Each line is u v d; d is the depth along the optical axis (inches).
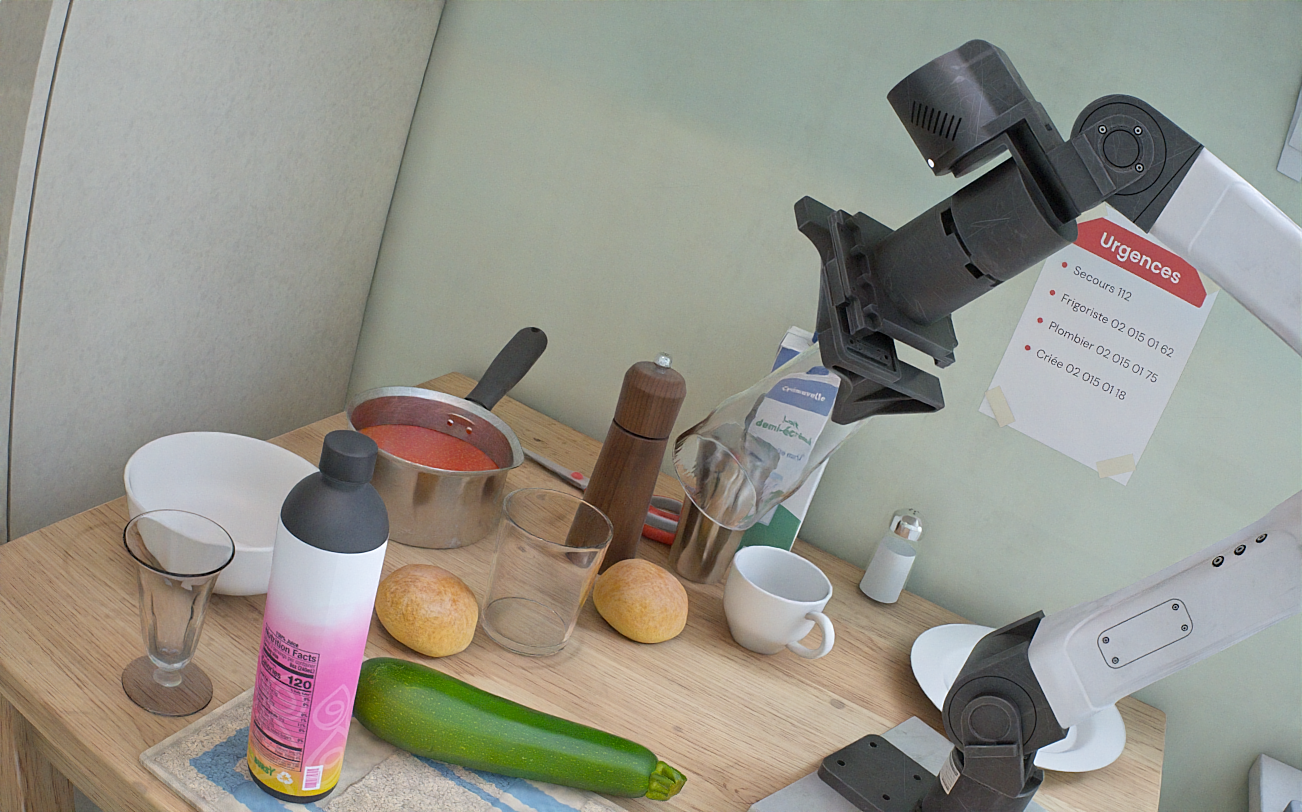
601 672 31.27
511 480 39.88
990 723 25.26
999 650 26.23
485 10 43.25
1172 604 23.36
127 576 27.96
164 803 21.49
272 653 21.38
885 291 25.40
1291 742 36.51
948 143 23.52
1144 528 37.57
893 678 35.38
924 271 24.73
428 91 45.11
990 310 38.21
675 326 43.13
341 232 44.65
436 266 46.82
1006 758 25.15
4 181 28.79
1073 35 34.78
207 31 32.95
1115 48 34.30
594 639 32.64
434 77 44.85
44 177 29.41
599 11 41.38
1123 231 35.67
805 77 38.91
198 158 35.37
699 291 42.41
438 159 45.64
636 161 42.22
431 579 29.46
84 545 28.39
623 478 34.77
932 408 27.15
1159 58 33.74
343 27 38.95
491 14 43.19
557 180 43.70
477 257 45.93
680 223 42.09
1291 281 20.81
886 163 38.50
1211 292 34.83
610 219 43.19
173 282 36.89
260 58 35.84
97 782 22.31
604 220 43.30
